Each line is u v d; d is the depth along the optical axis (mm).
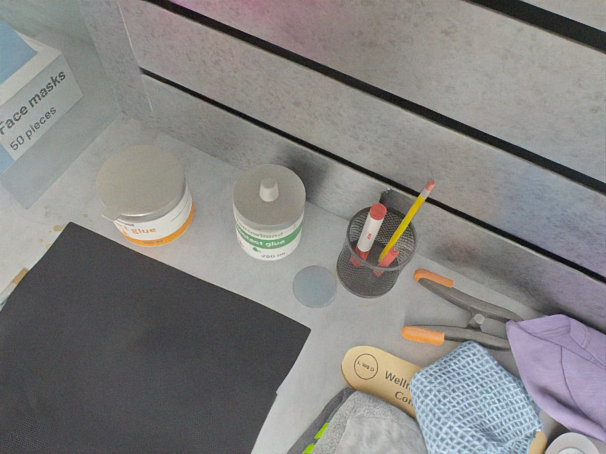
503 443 462
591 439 453
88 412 494
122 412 499
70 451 471
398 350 566
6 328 541
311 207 654
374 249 625
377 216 491
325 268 611
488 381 511
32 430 470
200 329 556
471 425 461
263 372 532
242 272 601
